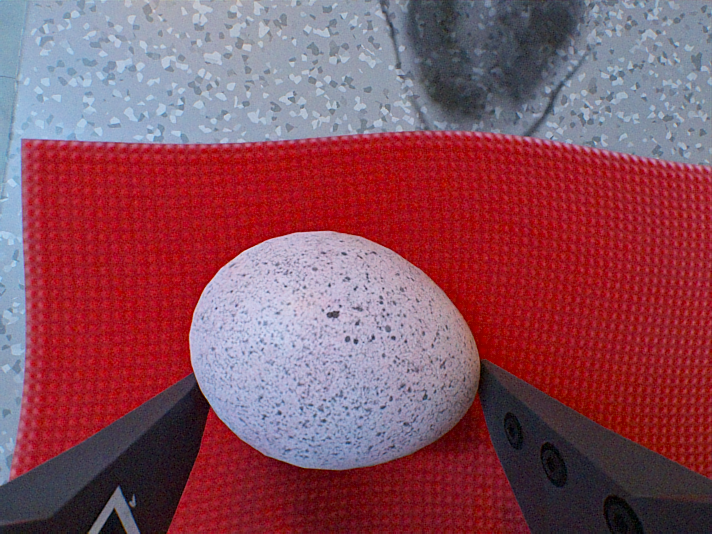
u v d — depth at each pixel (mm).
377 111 153
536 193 156
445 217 153
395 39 153
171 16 146
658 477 73
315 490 145
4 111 990
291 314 89
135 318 140
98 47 143
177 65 146
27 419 136
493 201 155
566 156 158
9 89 993
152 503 92
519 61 158
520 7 159
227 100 147
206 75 147
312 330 88
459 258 153
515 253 155
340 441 92
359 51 153
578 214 158
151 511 92
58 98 141
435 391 99
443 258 152
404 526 148
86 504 73
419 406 97
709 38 167
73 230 139
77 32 143
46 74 141
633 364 159
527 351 155
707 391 162
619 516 71
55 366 137
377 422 92
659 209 161
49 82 141
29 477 75
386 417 93
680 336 161
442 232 152
